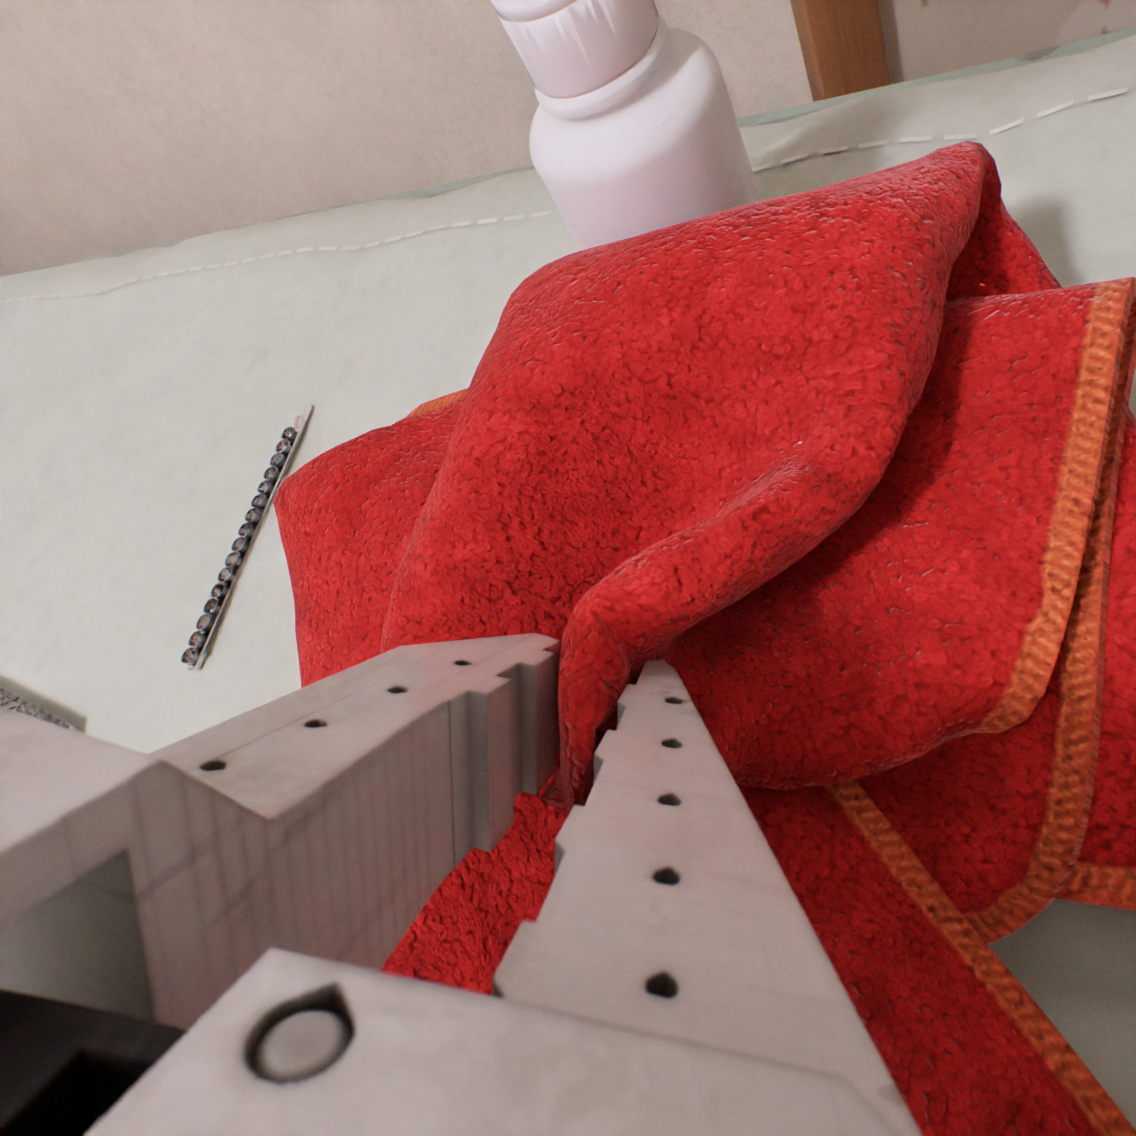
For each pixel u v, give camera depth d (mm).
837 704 102
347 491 155
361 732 75
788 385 105
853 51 375
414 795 79
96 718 188
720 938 51
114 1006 54
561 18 112
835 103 219
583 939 51
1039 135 156
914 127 173
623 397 112
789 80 679
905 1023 89
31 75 883
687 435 114
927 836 102
